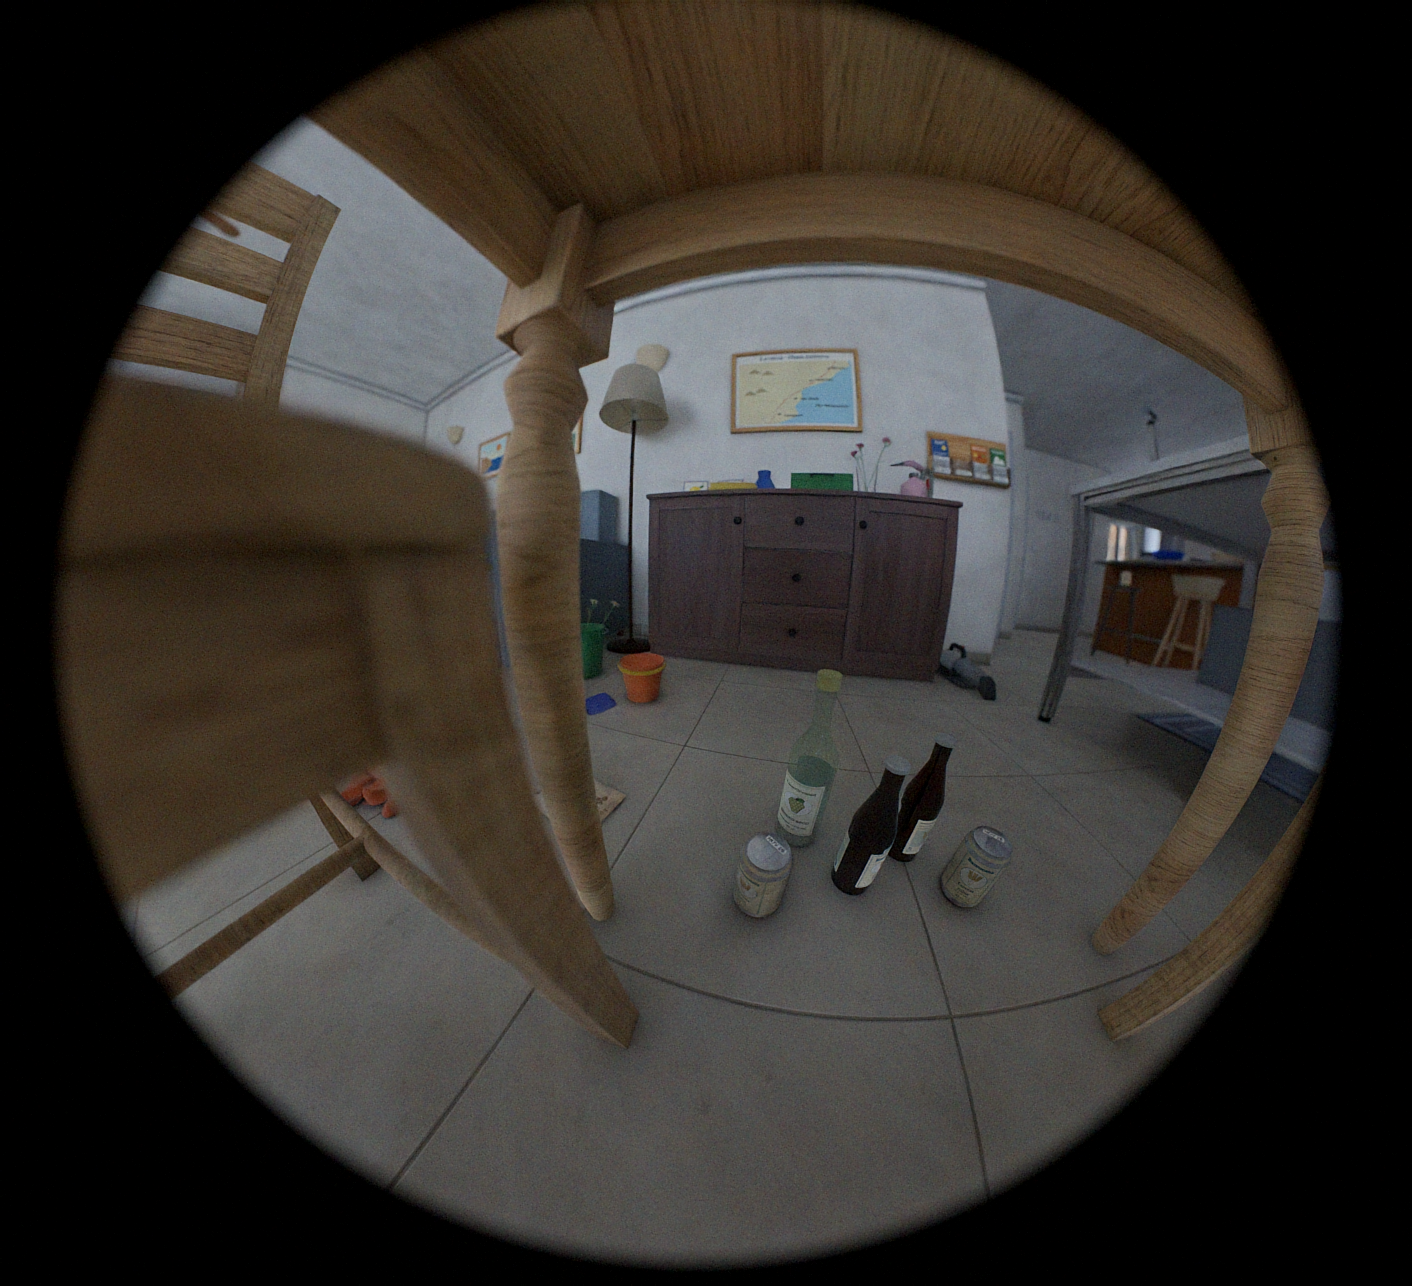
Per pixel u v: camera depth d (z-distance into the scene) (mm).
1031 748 510
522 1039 110
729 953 221
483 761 66
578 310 127
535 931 72
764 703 887
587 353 157
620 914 262
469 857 55
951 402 1045
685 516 1190
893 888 276
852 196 68
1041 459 2137
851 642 1088
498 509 152
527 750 575
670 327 1364
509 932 61
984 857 210
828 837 382
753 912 256
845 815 424
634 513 1674
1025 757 483
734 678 1104
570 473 163
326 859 98
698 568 1219
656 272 117
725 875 326
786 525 1076
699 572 1221
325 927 119
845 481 1008
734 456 1448
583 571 1311
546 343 132
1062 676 580
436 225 512
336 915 138
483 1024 111
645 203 97
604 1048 119
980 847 219
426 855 60
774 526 1090
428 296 914
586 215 98
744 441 1415
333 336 821
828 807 447
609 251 114
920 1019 117
